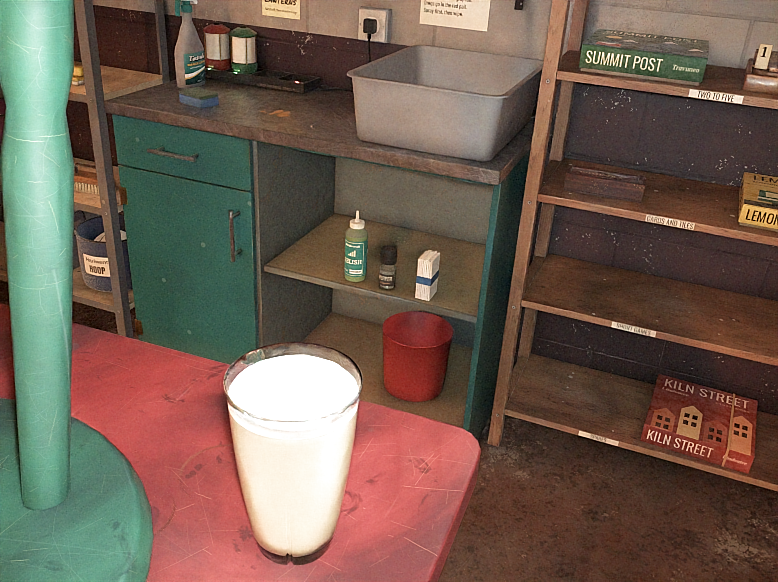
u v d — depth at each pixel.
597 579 1.820
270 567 0.485
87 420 0.605
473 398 2.035
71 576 0.431
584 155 2.124
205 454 0.577
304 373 0.472
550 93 1.753
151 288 2.288
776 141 1.924
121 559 0.444
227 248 2.109
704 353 2.233
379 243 2.309
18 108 0.373
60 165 0.391
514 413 2.168
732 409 2.130
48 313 0.420
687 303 2.042
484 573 1.817
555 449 2.245
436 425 0.624
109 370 0.668
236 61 2.285
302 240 2.297
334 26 2.247
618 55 1.690
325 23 2.254
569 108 2.050
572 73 1.717
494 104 1.660
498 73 2.093
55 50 0.366
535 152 1.824
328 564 0.490
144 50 2.540
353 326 2.602
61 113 0.386
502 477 2.123
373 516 0.529
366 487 0.555
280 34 2.325
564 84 2.029
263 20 2.327
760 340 1.885
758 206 1.717
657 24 1.916
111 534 0.460
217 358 2.305
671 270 2.167
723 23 1.859
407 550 0.504
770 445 2.094
